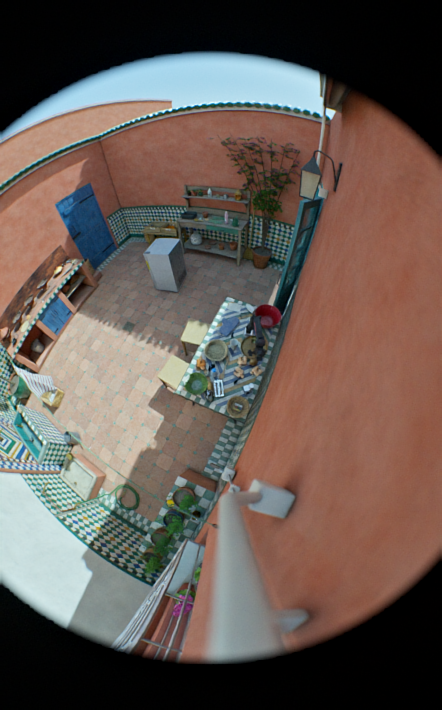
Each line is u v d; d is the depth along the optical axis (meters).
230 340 1.935
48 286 2.743
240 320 2.162
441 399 0.074
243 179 2.288
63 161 1.488
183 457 2.261
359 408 0.219
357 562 0.061
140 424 2.462
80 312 3.418
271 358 2.367
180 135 1.692
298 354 0.834
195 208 3.134
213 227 3.016
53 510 1.131
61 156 1.353
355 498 0.133
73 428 2.440
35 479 1.371
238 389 1.837
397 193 0.130
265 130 1.292
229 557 0.065
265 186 2.160
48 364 2.953
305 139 1.186
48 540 0.686
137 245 4.263
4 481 0.875
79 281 3.251
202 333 2.480
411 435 0.100
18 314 2.383
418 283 0.127
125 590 0.610
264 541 0.256
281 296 2.307
